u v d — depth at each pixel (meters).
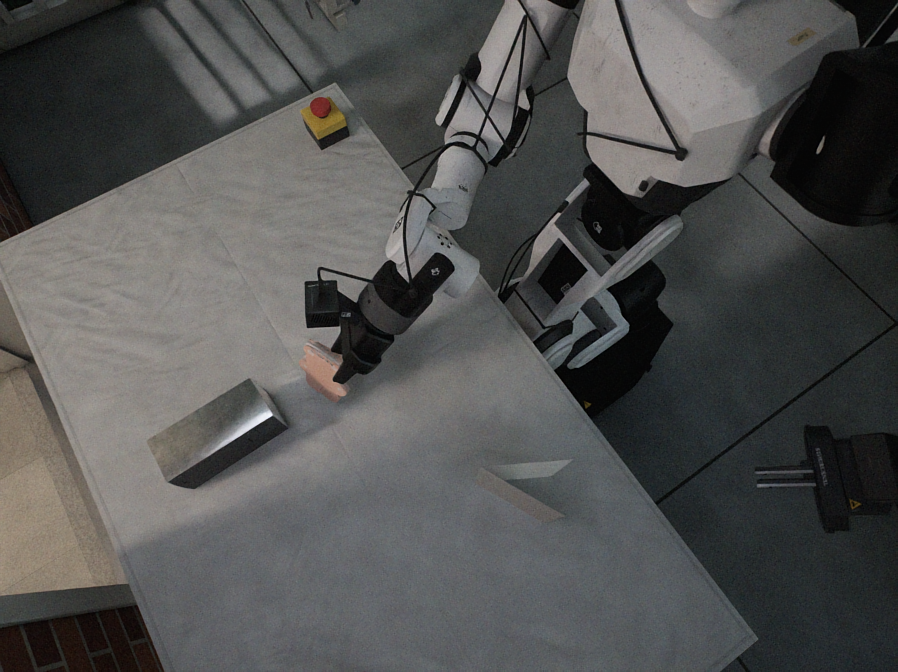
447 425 0.972
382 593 0.879
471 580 0.885
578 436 0.965
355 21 2.385
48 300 1.061
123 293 1.065
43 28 2.333
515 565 0.892
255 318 1.046
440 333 1.033
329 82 2.268
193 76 2.280
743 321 1.890
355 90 2.253
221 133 2.179
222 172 1.163
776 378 1.819
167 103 2.232
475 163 0.836
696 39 0.589
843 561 1.625
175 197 1.141
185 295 1.063
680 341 1.866
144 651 1.169
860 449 0.597
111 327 1.041
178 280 1.075
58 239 1.107
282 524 0.916
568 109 2.214
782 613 1.578
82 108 2.223
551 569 0.890
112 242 1.105
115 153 2.147
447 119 0.850
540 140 2.162
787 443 1.745
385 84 2.263
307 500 0.929
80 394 0.996
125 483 0.941
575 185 2.088
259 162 1.171
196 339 1.031
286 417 0.979
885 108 0.515
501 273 1.959
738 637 0.856
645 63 0.623
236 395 0.894
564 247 1.092
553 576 0.886
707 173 0.663
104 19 2.390
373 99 2.237
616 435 1.755
